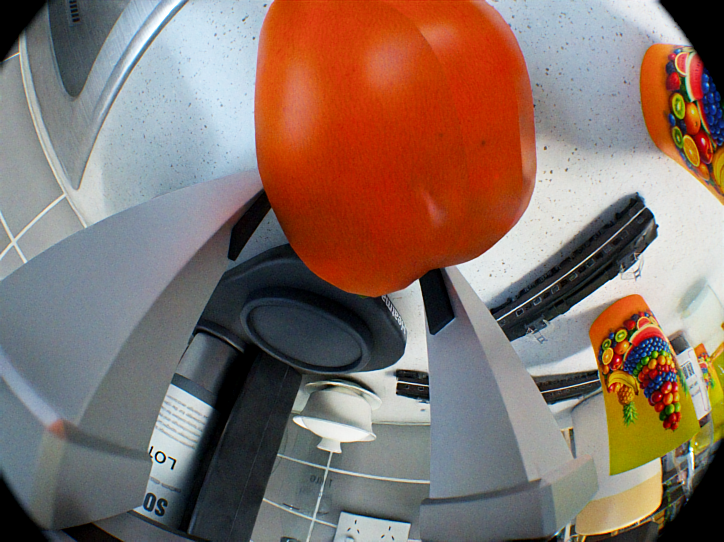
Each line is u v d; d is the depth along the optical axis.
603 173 0.073
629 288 0.106
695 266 0.063
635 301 0.103
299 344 0.185
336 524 0.258
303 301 0.139
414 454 0.322
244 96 0.091
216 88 0.088
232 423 0.151
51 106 0.077
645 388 0.064
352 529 0.241
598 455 0.160
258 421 0.171
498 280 0.134
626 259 0.071
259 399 0.180
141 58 0.071
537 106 0.068
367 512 0.265
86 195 0.159
